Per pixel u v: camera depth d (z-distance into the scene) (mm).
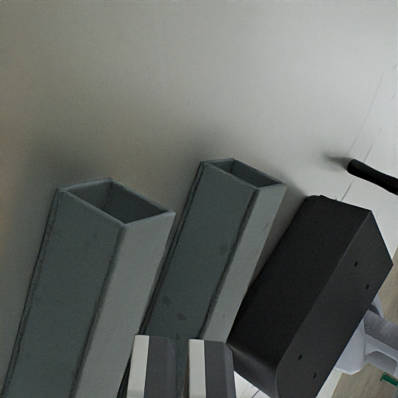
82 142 363
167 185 449
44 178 350
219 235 468
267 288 626
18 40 299
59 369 374
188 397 151
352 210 629
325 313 622
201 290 476
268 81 501
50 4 306
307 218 644
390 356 712
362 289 663
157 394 148
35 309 376
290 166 598
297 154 599
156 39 377
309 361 630
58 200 361
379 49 655
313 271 616
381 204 889
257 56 473
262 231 485
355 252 626
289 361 602
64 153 355
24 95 316
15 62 303
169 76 401
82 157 368
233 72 456
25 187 342
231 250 465
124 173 405
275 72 504
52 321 372
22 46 303
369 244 642
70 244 360
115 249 348
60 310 368
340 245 618
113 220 347
